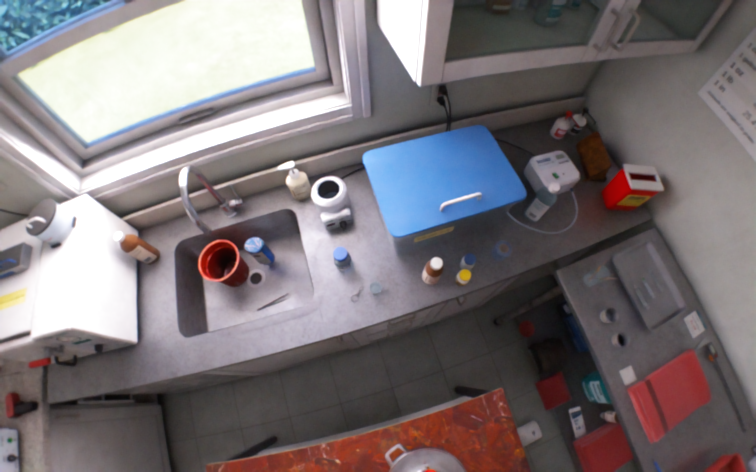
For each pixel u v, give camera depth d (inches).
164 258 42.51
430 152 38.48
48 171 29.95
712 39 26.60
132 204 41.08
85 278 30.35
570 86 48.10
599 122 49.55
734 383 31.38
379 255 42.02
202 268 43.39
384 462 37.40
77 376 34.54
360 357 69.28
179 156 36.62
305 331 37.80
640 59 37.46
